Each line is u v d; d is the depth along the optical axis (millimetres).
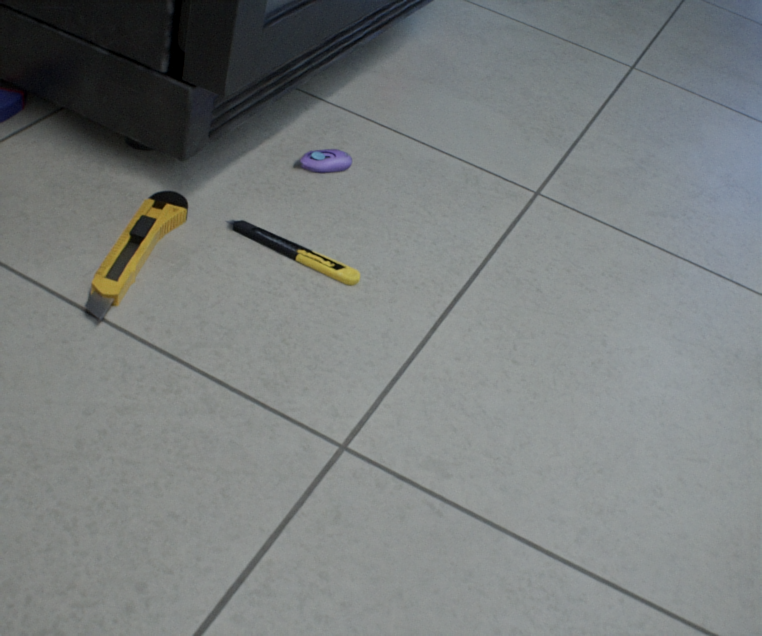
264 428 715
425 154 1074
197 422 705
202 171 955
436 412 766
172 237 865
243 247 876
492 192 1043
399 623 611
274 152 1010
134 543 614
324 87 1146
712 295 982
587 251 994
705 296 978
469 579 649
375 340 817
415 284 888
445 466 724
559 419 790
